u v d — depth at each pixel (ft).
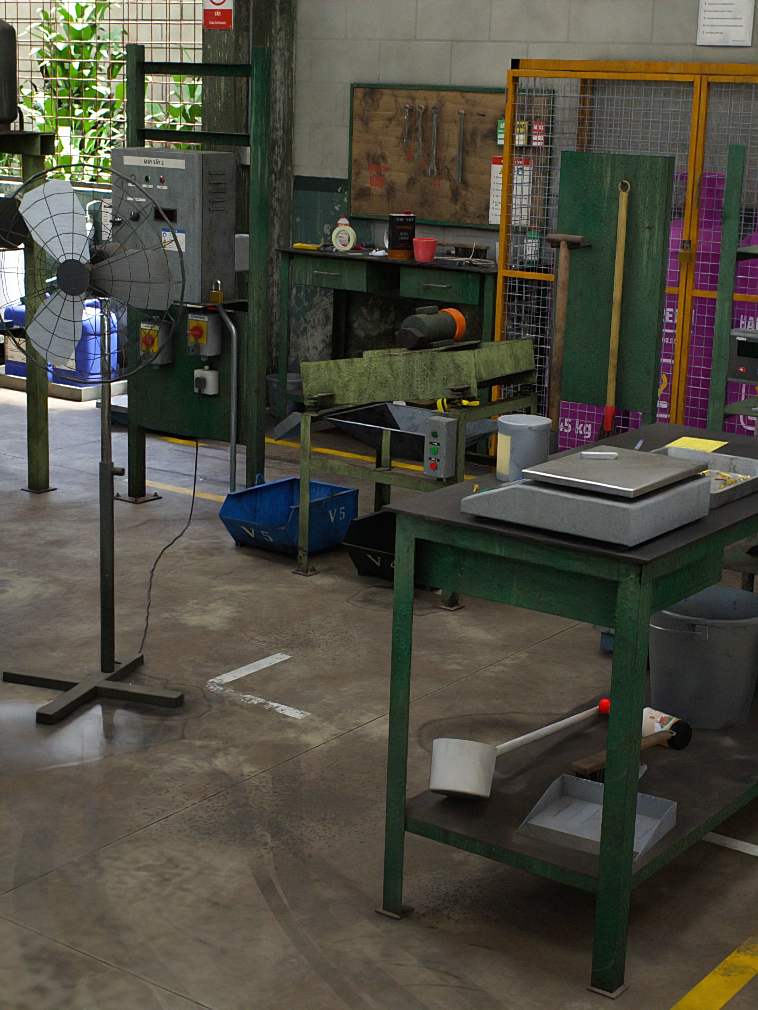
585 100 24.250
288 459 24.604
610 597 10.036
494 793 11.460
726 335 13.258
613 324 17.749
